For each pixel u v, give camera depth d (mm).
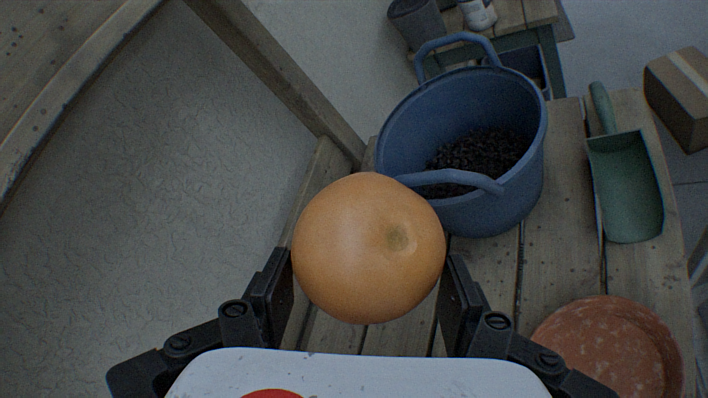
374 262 125
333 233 128
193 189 468
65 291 316
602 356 278
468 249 442
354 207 131
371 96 874
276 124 607
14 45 237
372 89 882
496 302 383
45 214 307
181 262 442
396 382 77
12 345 258
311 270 130
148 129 418
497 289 391
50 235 310
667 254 290
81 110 346
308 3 703
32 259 291
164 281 419
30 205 294
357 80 829
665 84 986
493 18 848
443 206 348
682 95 926
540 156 357
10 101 238
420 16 863
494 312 114
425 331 413
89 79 195
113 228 372
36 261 294
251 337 102
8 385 245
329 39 753
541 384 76
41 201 305
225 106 521
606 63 1414
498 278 397
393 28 1024
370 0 927
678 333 247
